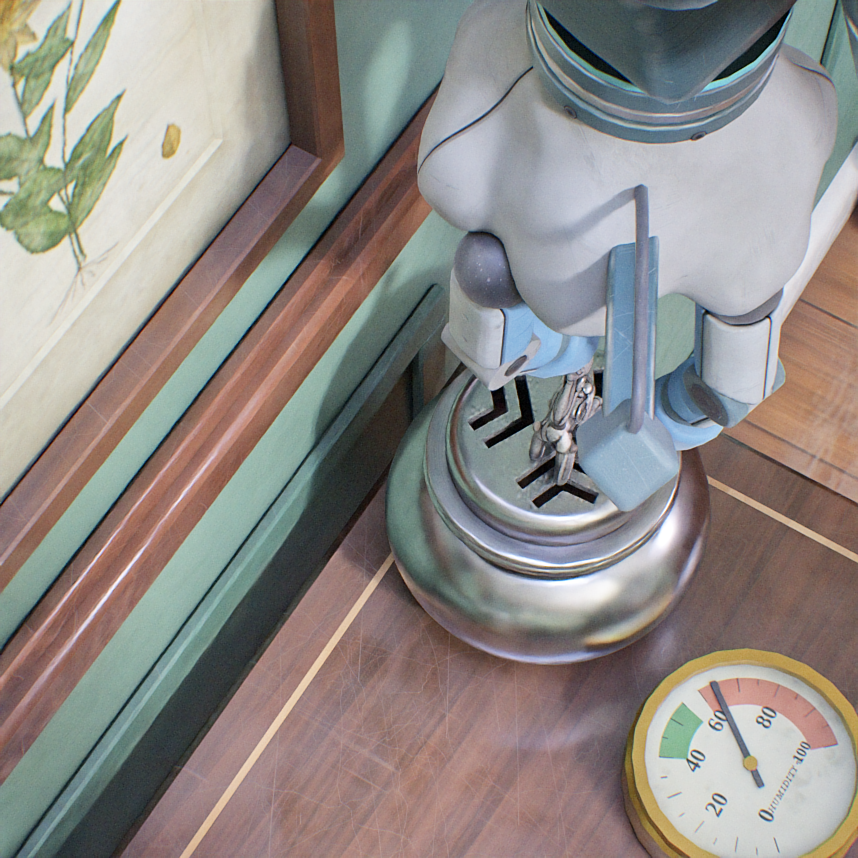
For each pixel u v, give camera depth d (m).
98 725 0.769
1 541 0.570
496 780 0.789
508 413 0.740
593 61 0.441
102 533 0.668
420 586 0.767
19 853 0.753
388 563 0.834
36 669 0.657
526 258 0.495
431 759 0.793
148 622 0.763
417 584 0.768
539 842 0.777
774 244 0.492
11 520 0.573
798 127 0.482
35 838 0.756
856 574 0.831
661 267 0.488
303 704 0.804
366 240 0.737
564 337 0.600
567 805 0.784
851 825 0.748
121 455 0.662
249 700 0.805
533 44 0.459
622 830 0.779
